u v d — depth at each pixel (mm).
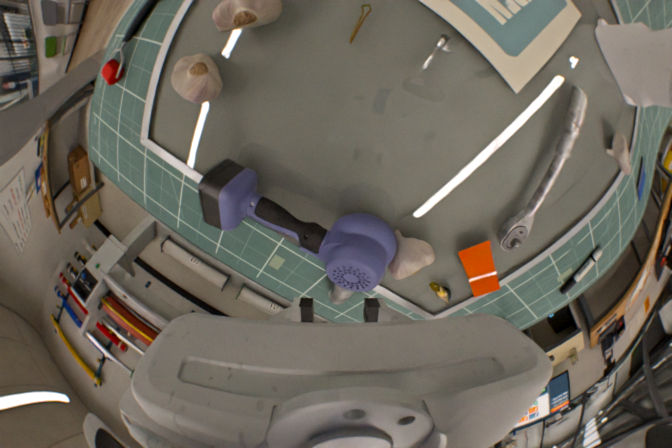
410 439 59
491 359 82
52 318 675
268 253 386
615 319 543
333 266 242
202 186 223
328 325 113
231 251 403
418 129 226
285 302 1798
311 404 53
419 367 82
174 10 128
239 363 79
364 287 261
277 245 369
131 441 754
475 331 102
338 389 57
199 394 58
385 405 53
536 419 812
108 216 1971
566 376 835
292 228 262
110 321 1663
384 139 241
